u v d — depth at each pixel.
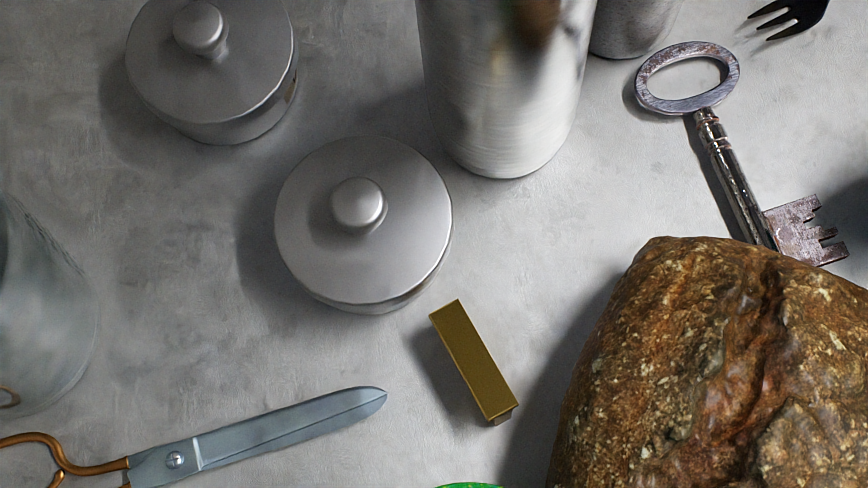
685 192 0.516
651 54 0.538
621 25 0.500
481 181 0.522
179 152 0.534
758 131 0.524
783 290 0.423
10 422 0.498
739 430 0.398
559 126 0.479
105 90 0.545
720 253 0.443
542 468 0.481
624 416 0.414
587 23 0.406
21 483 0.489
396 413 0.491
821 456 0.393
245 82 0.501
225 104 0.498
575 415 0.432
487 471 0.482
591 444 0.420
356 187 0.460
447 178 0.524
